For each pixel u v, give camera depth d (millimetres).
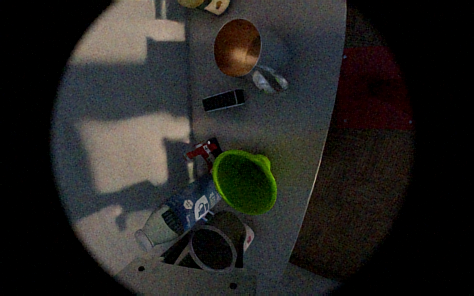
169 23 347
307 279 1363
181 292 111
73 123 241
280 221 401
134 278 120
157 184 428
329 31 231
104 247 321
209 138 449
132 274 124
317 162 307
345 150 1044
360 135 967
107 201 319
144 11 291
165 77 378
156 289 111
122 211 353
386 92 566
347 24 815
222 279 128
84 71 236
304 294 1224
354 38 822
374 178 983
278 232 416
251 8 283
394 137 854
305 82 277
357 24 784
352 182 1073
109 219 327
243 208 326
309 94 279
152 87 356
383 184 957
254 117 353
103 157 298
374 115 880
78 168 260
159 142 406
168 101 402
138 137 355
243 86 345
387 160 910
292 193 358
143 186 392
